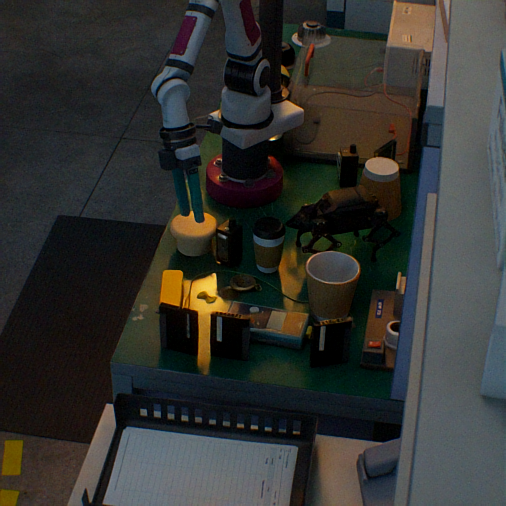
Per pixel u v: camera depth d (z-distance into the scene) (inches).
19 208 148.90
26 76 179.04
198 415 85.21
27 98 173.13
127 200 150.89
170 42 189.44
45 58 184.22
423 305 55.49
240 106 93.24
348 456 74.78
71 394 120.62
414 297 73.06
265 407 83.45
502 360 30.73
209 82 178.05
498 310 30.52
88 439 115.22
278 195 98.51
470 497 28.62
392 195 95.23
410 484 29.01
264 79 92.36
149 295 87.46
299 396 79.89
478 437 30.39
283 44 118.35
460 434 30.48
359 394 79.09
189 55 81.14
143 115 169.24
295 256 91.92
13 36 191.03
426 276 57.38
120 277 137.18
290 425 74.96
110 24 195.01
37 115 168.87
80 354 125.77
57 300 133.42
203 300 87.13
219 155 100.56
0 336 127.87
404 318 74.23
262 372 80.74
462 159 41.97
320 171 102.28
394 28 116.06
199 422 76.10
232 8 86.06
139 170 156.90
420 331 53.90
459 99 45.75
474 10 53.10
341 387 79.64
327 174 101.90
